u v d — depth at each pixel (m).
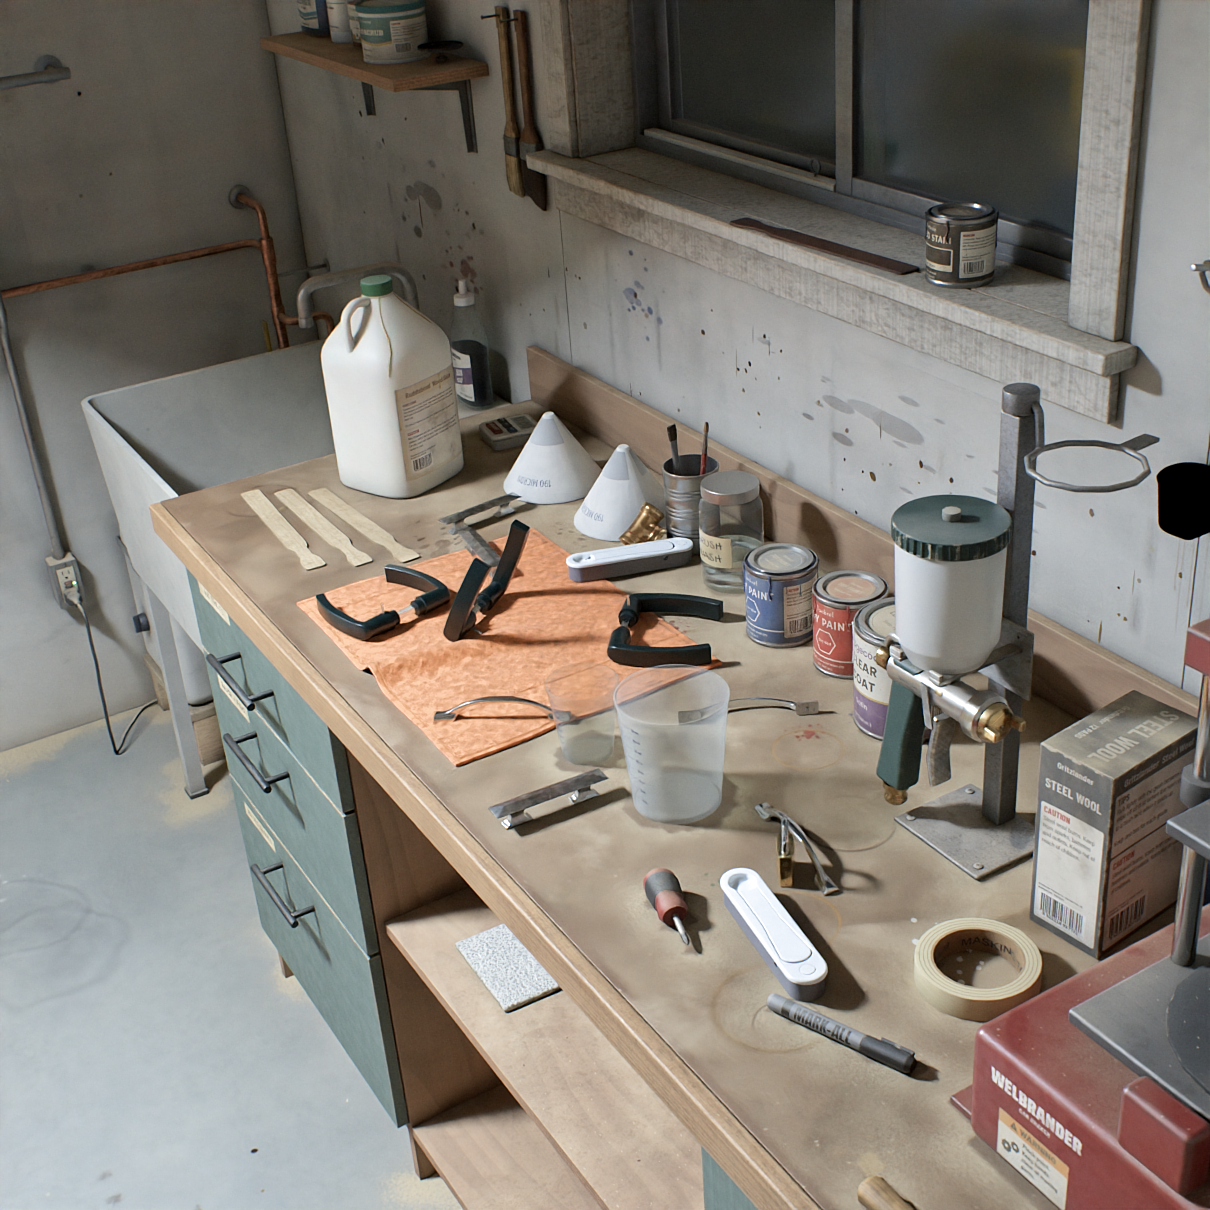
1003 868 1.557
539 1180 2.282
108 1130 2.564
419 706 1.874
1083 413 1.634
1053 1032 1.203
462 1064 2.391
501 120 2.543
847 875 1.563
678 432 2.325
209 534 2.327
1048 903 1.462
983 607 1.420
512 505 2.348
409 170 2.899
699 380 2.269
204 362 3.466
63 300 3.266
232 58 3.260
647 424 2.395
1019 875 1.546
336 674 1.958
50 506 3.377
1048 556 1.761
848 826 1.630
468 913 2.218
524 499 2.353
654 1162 1.817
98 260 3.272
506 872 1.603
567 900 1.556
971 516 1.426
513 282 2.676
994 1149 1.239
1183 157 1.453
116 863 3.177
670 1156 1.823
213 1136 2.539
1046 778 1.409
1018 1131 1.201
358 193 3.136
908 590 1.430
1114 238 1.532
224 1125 2.558
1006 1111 1.208
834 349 1.980
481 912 2.218
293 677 2.007
